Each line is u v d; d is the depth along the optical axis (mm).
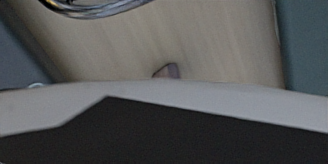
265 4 309
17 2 279
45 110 58
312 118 58
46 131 54
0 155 51
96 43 306
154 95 59
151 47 315
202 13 305
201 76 338
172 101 58
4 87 287
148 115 54
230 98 59
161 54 320
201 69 334
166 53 320
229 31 318
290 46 312
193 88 61
